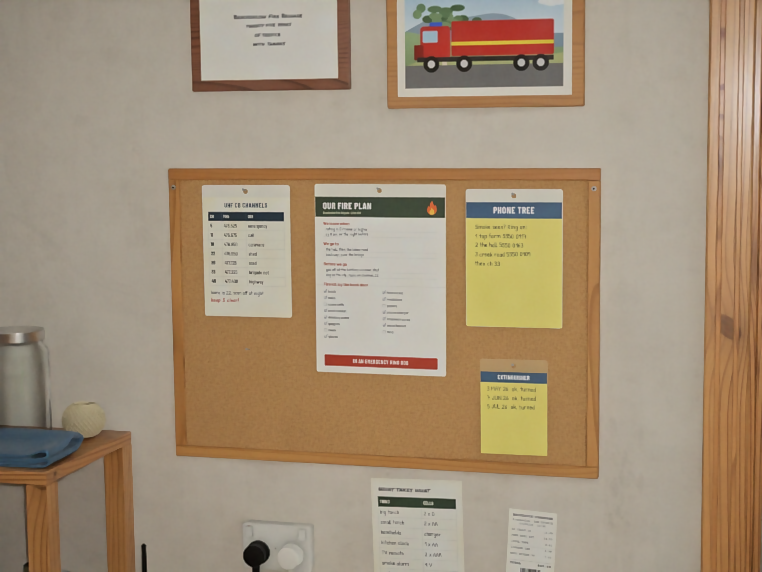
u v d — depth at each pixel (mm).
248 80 2274
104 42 2348
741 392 2129
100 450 2281
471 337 2235
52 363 2440
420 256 2239
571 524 2238
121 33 2338
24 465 2143
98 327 2410
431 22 2186
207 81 2292
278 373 2326
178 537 2417
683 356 2162
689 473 2181
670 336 2164
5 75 2401
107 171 2373
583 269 2178
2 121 2412
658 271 2158
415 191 2230
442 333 2243
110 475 2370
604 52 2141
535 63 2153
